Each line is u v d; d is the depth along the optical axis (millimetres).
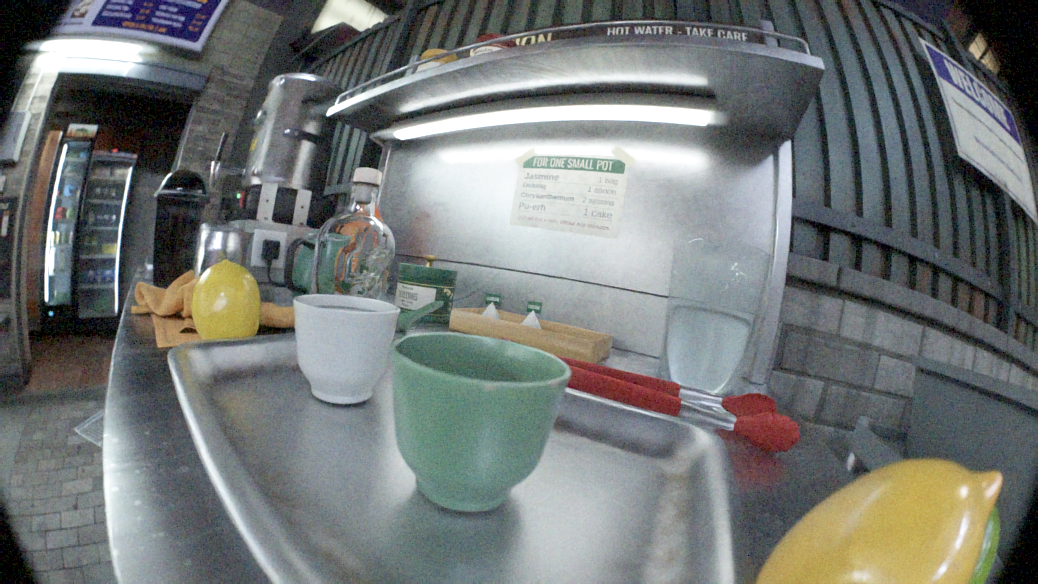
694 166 462
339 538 83
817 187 492
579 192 557
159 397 112
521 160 606
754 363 425
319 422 152
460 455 96
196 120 1279
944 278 304
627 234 524
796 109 289
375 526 94
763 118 349
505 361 153
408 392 98
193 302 173
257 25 1320
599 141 534
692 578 74
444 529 101
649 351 523
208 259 398
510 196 621
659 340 515
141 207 1940
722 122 408
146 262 398
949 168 244
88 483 398
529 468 110
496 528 107
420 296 497
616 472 158
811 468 160
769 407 240
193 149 1346
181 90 1088
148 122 1344
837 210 450
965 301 260
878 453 214
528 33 367
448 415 94
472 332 462
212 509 70
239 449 103
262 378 181
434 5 941
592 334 484
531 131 594
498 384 92
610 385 254
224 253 418
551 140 576
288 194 659
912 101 276
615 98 419
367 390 186
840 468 155
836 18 329
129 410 87
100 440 630
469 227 668
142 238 2050
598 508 126
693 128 455
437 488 105
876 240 405
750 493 138
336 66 1262
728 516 90
